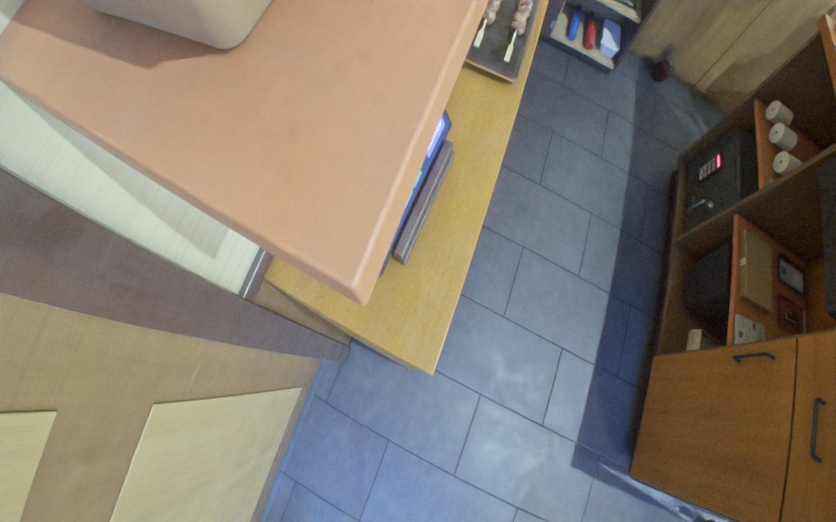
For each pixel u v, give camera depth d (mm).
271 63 101
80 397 297
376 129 94
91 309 208
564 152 1586
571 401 1290
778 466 595
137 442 407
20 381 225
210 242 347
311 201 88
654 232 1484
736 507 666
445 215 498
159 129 95
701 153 1393
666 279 1397
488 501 1195
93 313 211
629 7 1398
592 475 1213
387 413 1280
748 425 721
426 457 1239
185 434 520
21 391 228
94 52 105
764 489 610
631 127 1639
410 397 1296
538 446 1247
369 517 1179
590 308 1389
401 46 102
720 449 786
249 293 445
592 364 1328
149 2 82
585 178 1551
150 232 261
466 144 530
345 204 88
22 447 233
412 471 1225
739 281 969
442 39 103
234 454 750
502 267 1434
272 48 102
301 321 720
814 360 587
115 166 209
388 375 1317
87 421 313
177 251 301
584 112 1653
